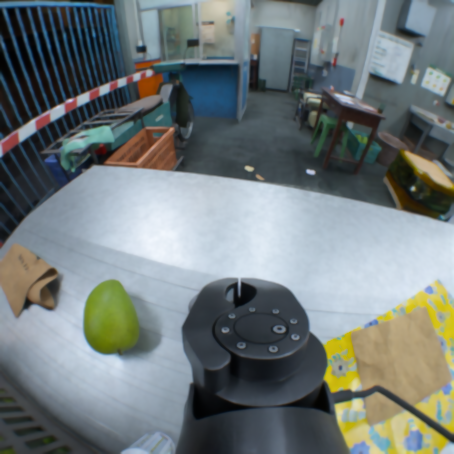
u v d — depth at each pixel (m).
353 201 0.544
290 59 4.024
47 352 0.221
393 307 0.264
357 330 0.246
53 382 0.190
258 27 3.881
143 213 0.473
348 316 0.269
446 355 0.171
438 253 0.352
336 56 2.331
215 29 3.056
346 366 0.212
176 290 0.320
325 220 0.465
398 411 0.141
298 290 0.312
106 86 1.481
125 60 2.189
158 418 0.180
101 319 0.212
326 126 1.904
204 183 0.594
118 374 0.218
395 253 0.367
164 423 0.175
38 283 0.281
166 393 0.205
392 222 0.463
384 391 0.061
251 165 2.015
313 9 3.116
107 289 0.251
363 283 0.312
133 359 0.237
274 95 4.411
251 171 1.937
